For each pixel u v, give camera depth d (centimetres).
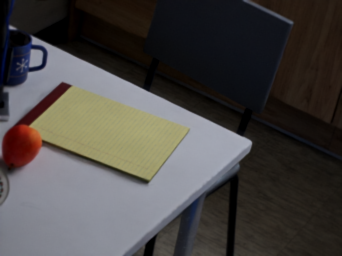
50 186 182.0
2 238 167.8
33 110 200.7
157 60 258.9
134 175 188.3
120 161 191.0
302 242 301.5
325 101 330.3
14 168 184.7
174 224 298.4
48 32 368.3
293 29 326.0
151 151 195.7
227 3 241.9
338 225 311.7
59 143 192.7
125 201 182.1
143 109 209.5
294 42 327.8
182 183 189.8
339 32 317.4
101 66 369.4
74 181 184.5
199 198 209.2
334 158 343.7
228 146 203.1
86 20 380.5
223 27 243.9
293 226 307.4
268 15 236.0
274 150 341.6
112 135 198.1
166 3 252.3
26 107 202.6
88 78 216.2
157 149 196.6
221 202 311.6
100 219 176.5
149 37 257.5
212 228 299.9
